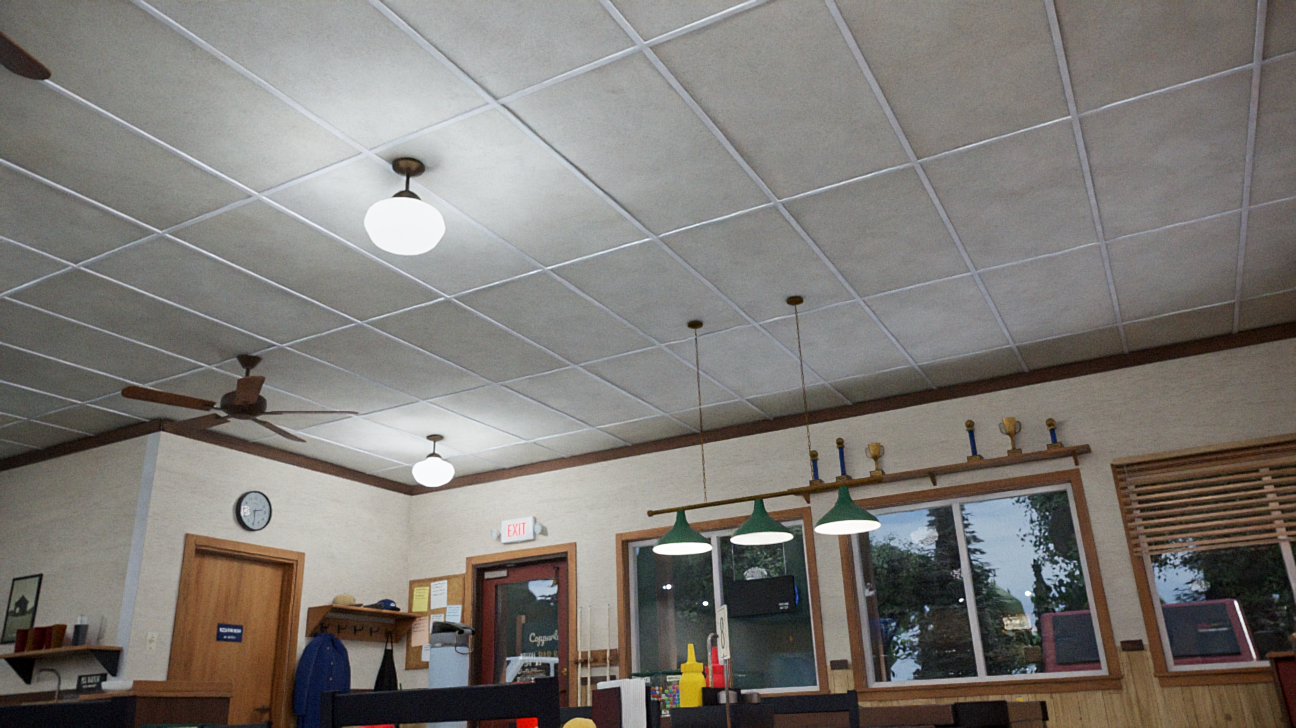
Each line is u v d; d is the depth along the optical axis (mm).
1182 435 5911
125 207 4059
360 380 6136
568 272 4797
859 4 3072
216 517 6909
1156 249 4806
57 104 3394
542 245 4519
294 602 7345
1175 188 4245
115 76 3264
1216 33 3272
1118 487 5982
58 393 6149
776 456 7158
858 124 3694
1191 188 4250
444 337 5523
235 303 4989
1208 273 5098
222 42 3126
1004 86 3505
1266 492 5565
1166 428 5965
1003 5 3102
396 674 8030
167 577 6478
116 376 5906
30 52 3136
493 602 8085
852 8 3088
